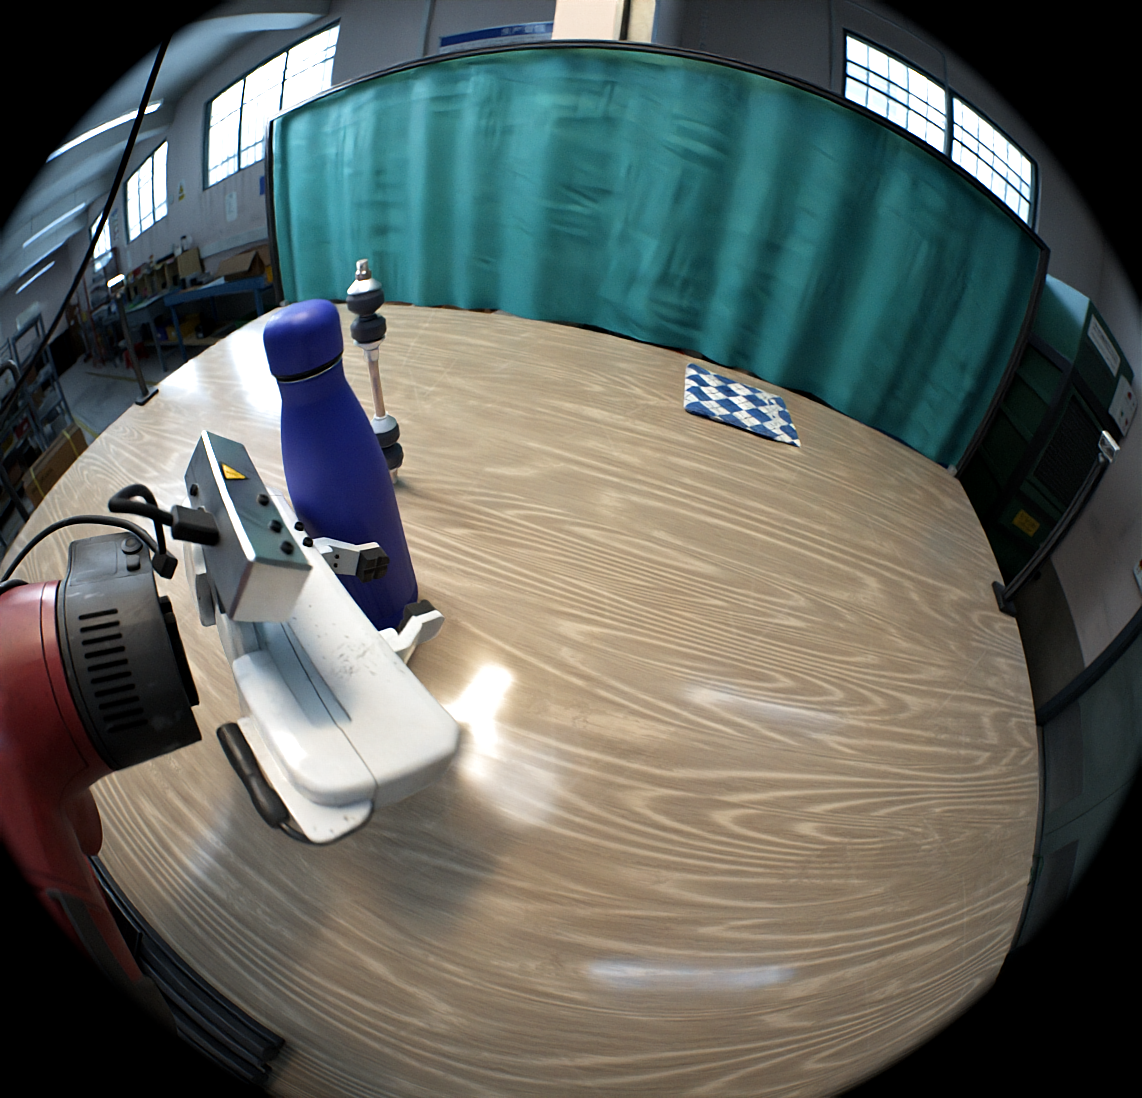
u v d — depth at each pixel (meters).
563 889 0.214
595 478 0.489
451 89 0.467
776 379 0.739
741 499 0.490
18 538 0.297
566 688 0.321
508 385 0.621
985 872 0.135
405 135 0.568
